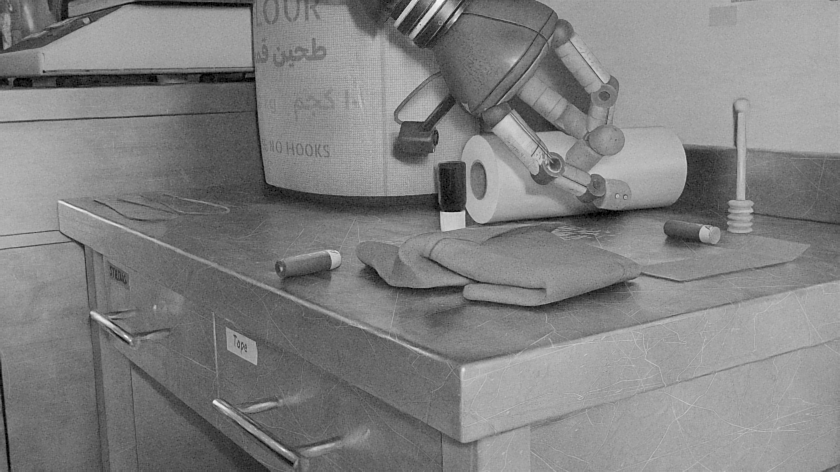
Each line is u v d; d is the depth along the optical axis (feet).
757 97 2.952
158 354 3.155
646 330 1.701
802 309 1.947
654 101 3.305
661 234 2.609
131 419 3.800
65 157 3.875
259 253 2.466
